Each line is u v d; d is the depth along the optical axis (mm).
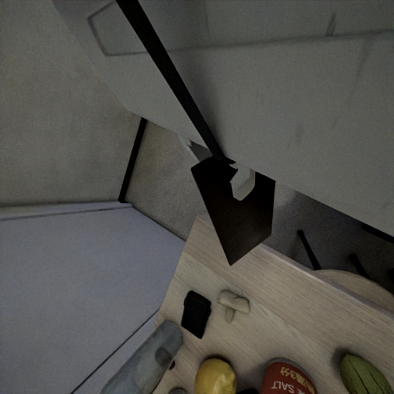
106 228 974
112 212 1185
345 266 777
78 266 660
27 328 429
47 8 696
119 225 1056
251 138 51
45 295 517
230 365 293
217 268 302
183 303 336
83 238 823
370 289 415
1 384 334
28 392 337
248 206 148
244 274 280
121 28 71
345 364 202
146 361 384
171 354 351
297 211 863
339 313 223
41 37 714
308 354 240
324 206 811
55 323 460
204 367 277
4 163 773
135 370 426
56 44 758
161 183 1270
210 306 309
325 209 809
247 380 279
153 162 1305
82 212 1044
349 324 219
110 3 63
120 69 93
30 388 342
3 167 775
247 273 278
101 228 956
